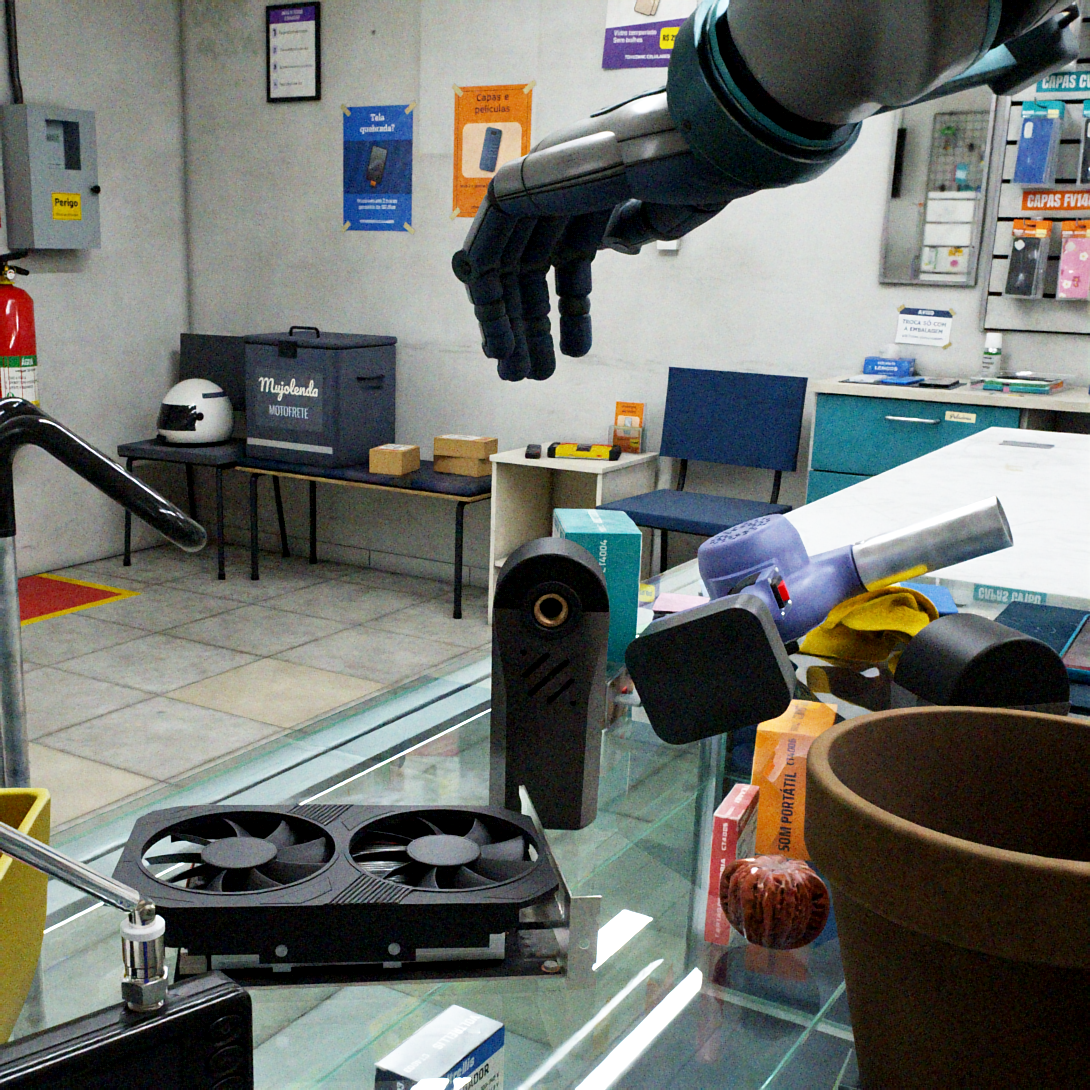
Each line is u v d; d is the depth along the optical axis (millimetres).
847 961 452
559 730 660
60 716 3659
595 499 4705
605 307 4594
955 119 3877
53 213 4781
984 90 3821
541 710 658
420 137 4838
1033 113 3681
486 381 4903
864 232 4093
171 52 5287
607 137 469
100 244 4976
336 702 3811
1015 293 3796
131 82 5149
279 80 5094
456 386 4975
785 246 4228
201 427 5118
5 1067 329
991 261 3901
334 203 5093
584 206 484
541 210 499
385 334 5094
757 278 4296
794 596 921
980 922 388
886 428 3764
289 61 5053
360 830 586
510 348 553
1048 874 376
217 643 4335
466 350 4920
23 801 483
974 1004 407
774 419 4211
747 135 426
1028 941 383
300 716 3695
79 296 5110
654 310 4503
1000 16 370
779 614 892
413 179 4889
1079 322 3815
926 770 498
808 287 4217
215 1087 365
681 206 512
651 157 455
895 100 397
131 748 3443
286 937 521
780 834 1159
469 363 4925
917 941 411
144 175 5275
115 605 4750
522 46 4557
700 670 778
